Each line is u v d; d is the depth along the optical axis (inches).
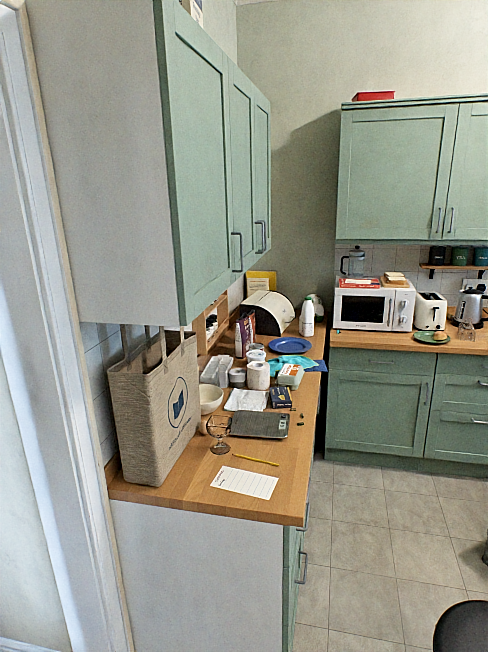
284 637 51.75
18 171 34.80
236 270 56.22
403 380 95.39
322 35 95.89
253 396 69.81
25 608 58.26
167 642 57.04
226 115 49.86
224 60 47.95
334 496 97.50
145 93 33.90
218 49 45.56
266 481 50.34
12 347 40.69
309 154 104.85
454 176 88.53
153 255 38.47
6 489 50.79
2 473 49.99
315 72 98.64
